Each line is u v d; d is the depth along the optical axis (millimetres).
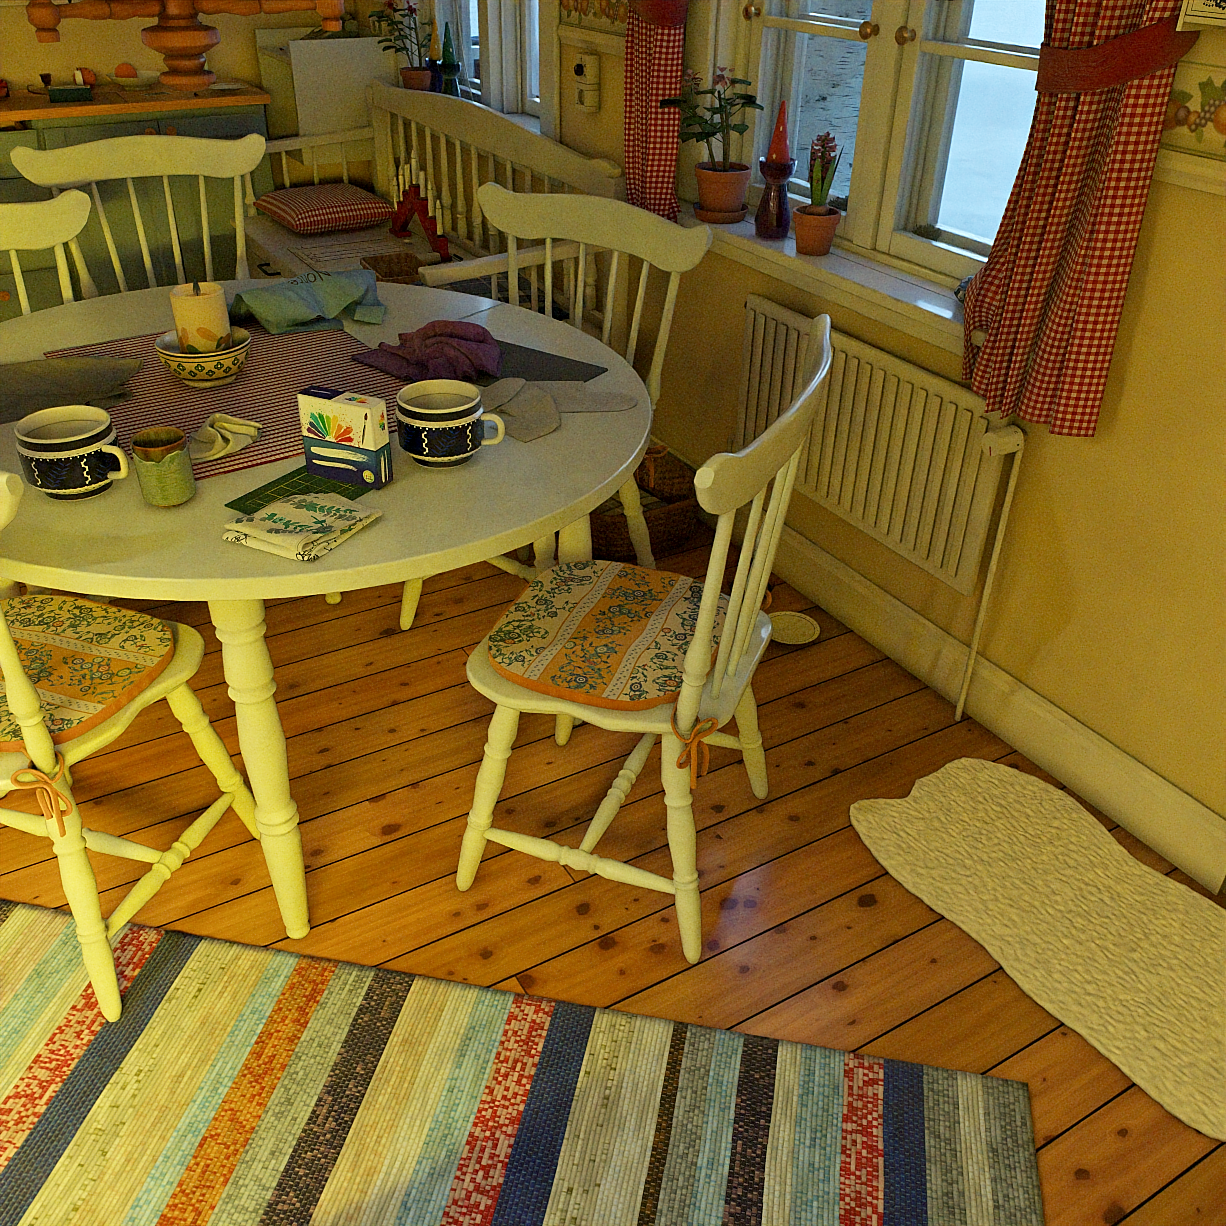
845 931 1910
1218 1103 1635
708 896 1970
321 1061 1671
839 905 1959
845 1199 1509
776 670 2546
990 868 2026
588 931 1899
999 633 2305
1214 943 1887
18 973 1791
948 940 1897
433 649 2588
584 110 3059
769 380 2634
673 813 1738
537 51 3615
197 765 2232
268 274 3701
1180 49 1608
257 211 4115
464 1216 1480
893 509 2393
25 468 1512
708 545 3024
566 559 2135
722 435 2975
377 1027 1723
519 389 1899
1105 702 2117
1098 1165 1563
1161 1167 1561
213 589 1390
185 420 1782
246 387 1904
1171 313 1796
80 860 1625
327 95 4042
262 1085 1635
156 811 2120
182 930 1881
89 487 1527
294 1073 1653
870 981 1823
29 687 1441
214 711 2378
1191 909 1952
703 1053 1696
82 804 2131
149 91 3928
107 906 1921
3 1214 1466
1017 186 1819
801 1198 1509
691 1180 1528
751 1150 1566
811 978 1826
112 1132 1567
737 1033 1727
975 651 2306
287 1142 1561
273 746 1641
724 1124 1599
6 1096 1609
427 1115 1601
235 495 1572
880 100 2266
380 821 2111
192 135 3882
